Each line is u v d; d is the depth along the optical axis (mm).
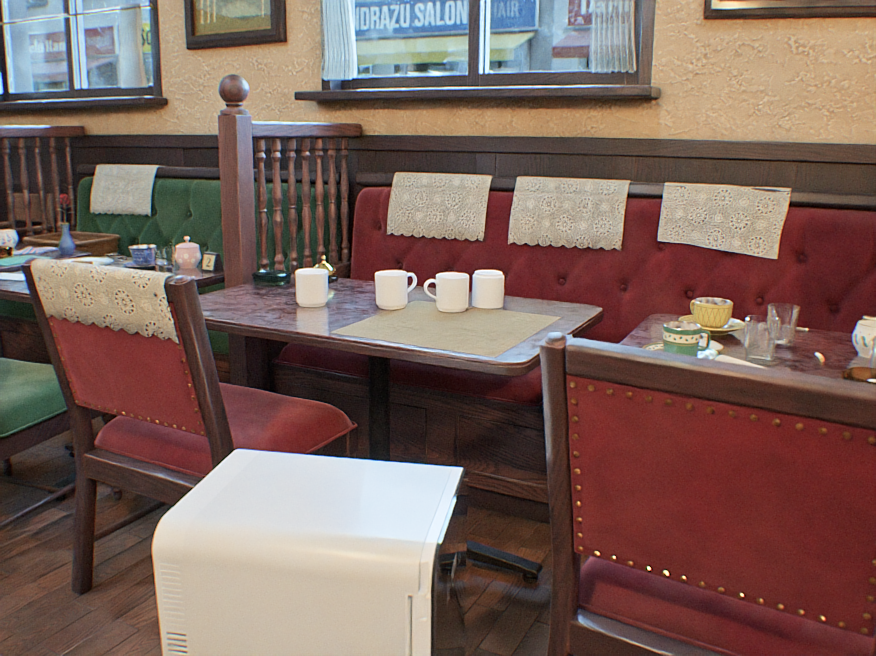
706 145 2308
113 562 1989
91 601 1817
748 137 2268
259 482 1307
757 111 2243
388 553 1107
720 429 947
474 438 2240
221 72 3085
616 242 2377
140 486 1733
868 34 2073
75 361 1695
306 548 1124
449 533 1205
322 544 1126
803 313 2158
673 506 1029
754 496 958
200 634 1176
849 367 1498
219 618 1163
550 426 1085
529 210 2489
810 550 946
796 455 906
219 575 1145
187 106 3199
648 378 971
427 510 1216
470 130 2660
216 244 3078
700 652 1123
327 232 2859
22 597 1823
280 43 2933
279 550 1128
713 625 1133
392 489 1287
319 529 1153
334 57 2788
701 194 2276
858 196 2092
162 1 3149
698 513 1012
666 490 1024
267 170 2977
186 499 1241
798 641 1073
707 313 1726
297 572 1120
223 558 1138
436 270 2660
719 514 996
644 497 1049
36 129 3251
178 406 1585
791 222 2159
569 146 2497
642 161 2415
